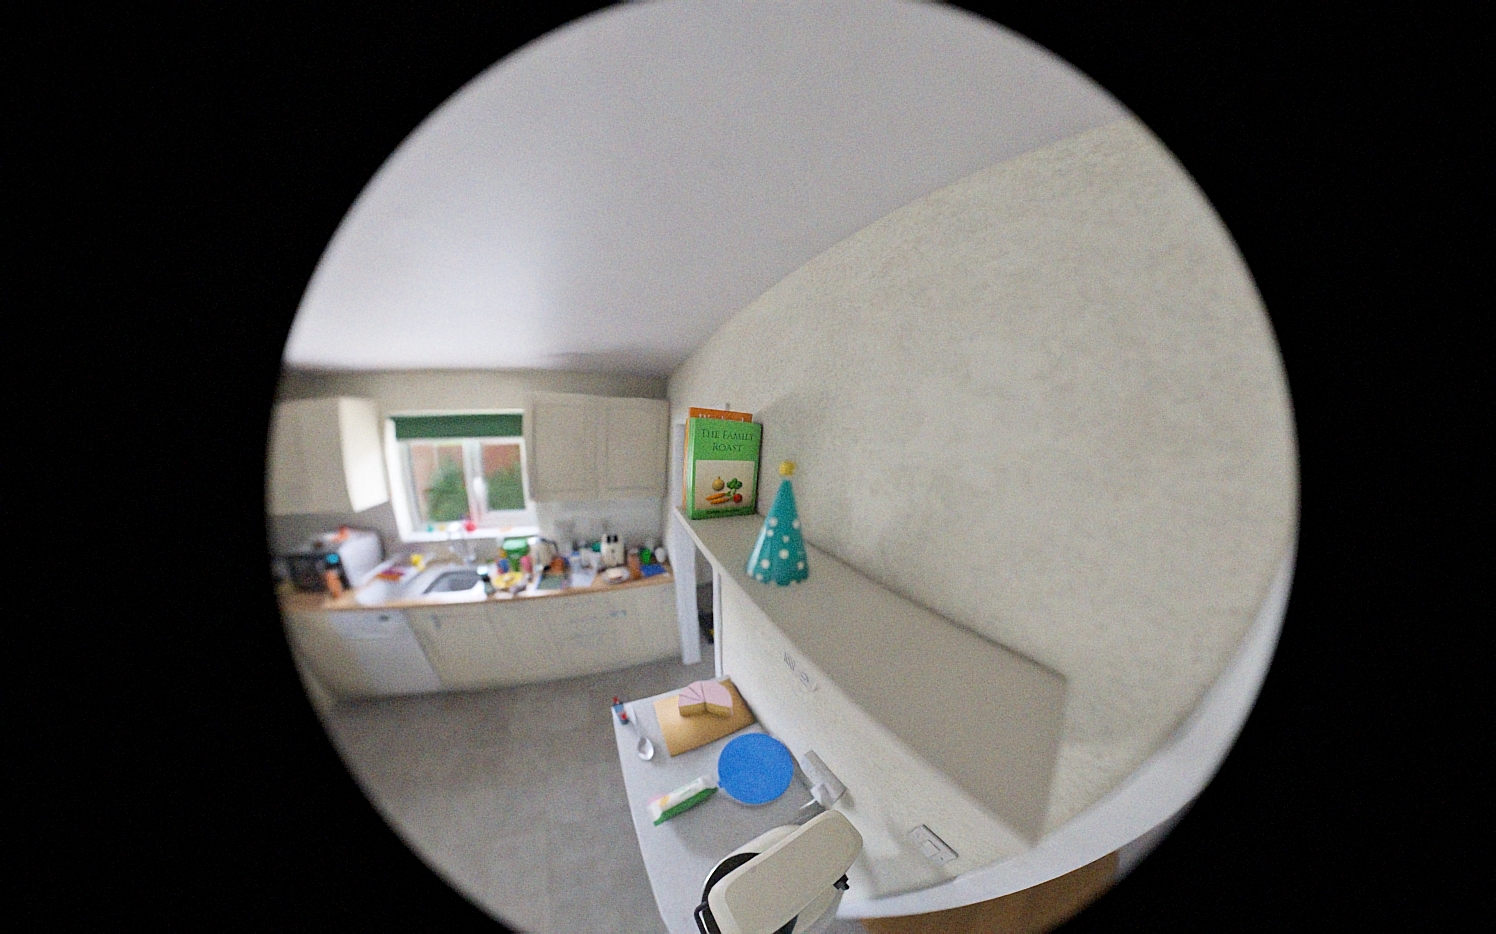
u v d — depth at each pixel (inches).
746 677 33.10
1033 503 8.17
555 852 15.59
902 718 6.04
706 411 23.69
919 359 12.16
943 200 8.60
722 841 14.22
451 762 19.36
